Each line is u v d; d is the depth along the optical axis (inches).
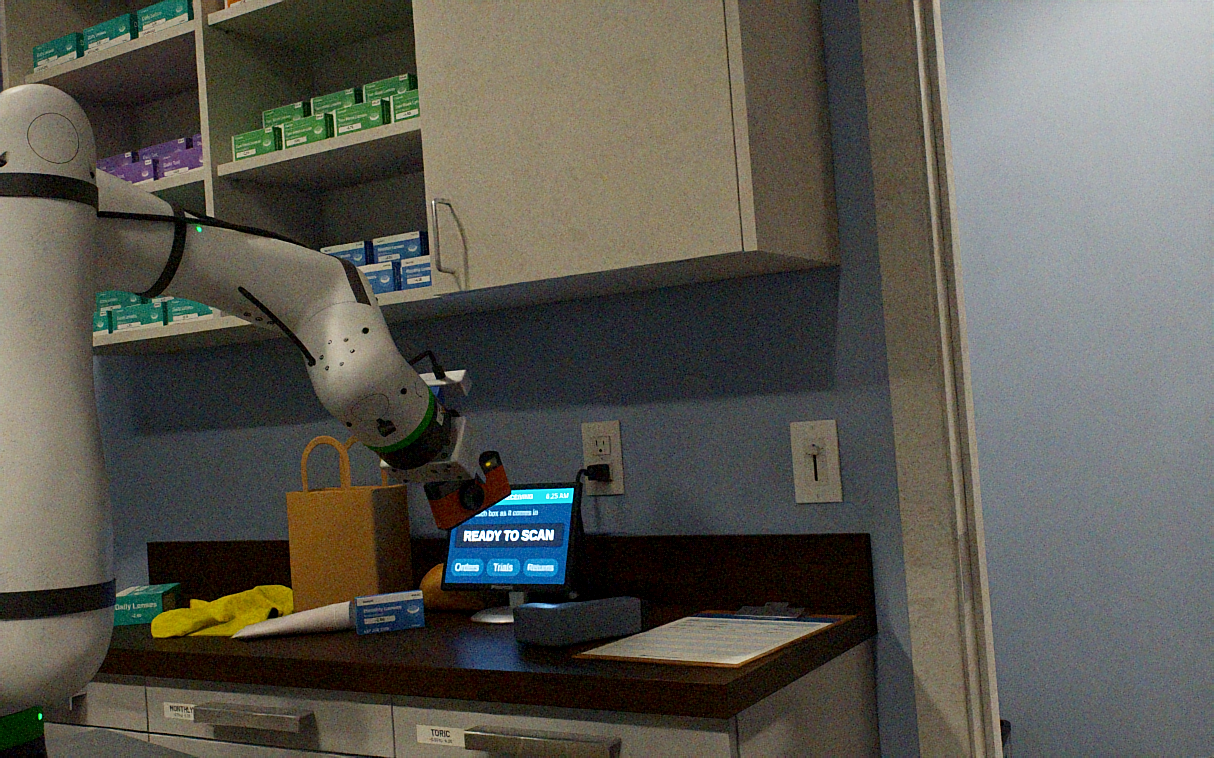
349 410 54.48
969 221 117.59
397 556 76.08
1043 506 114.30
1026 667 115.23
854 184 67.33
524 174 65.21
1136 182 109.88
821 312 68.39
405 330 83.98
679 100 60.37
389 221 83.91
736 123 58.79
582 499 76.68
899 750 66.32
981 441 117.19
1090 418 112.08
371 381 53.88
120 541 99.76
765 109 60.47
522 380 78.96
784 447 69.62
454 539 74.14
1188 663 108.06
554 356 77.67
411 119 70.82
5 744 44.69
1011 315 115.64
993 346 116.53
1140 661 110.08
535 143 64.83
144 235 50.34
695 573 71.74
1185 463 108.03
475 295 69.64
